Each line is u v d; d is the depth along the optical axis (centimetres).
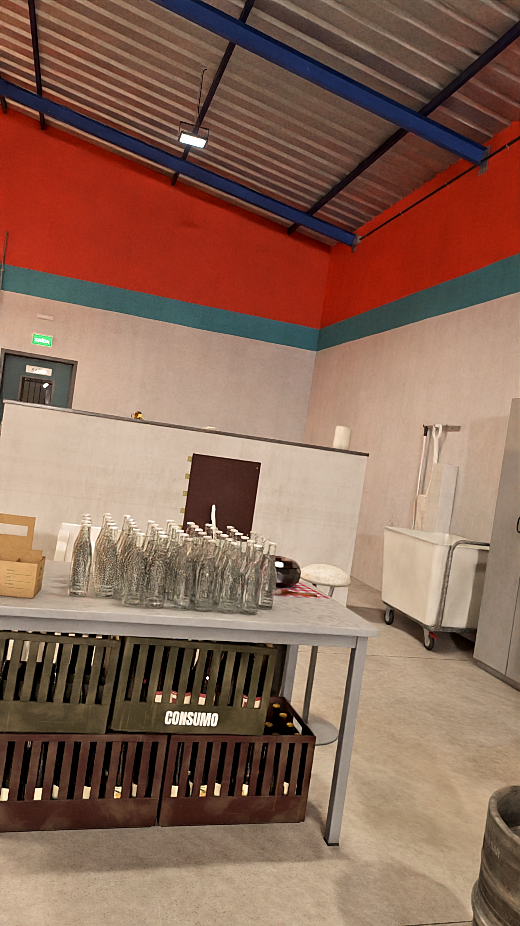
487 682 434.4
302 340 974.5
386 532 558.1
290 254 961.1
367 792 265.5
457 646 515.8
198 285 926.1
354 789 266.4
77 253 878.2
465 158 611.1
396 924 191.9
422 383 669.7
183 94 692.3
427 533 577.3
